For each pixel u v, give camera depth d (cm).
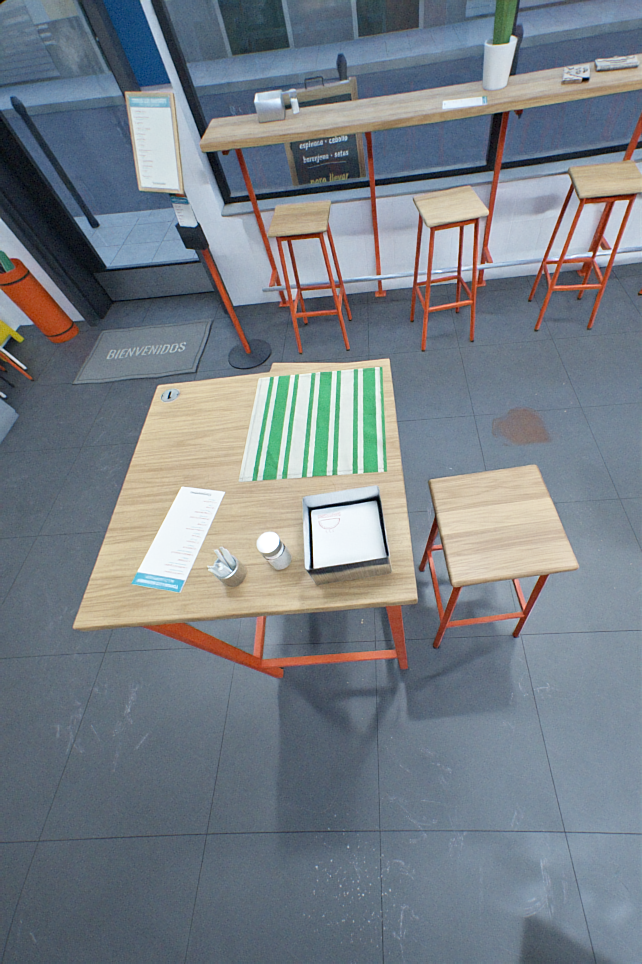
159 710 153.9
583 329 250.0
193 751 145.4
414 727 143.0
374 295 291.6
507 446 206.4
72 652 169.4
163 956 119.1
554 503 186.2
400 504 72.8
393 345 258.7
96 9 175.0
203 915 122.7
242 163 223.0
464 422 217.9
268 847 129.2
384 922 118.1
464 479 109.7
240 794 137.3
